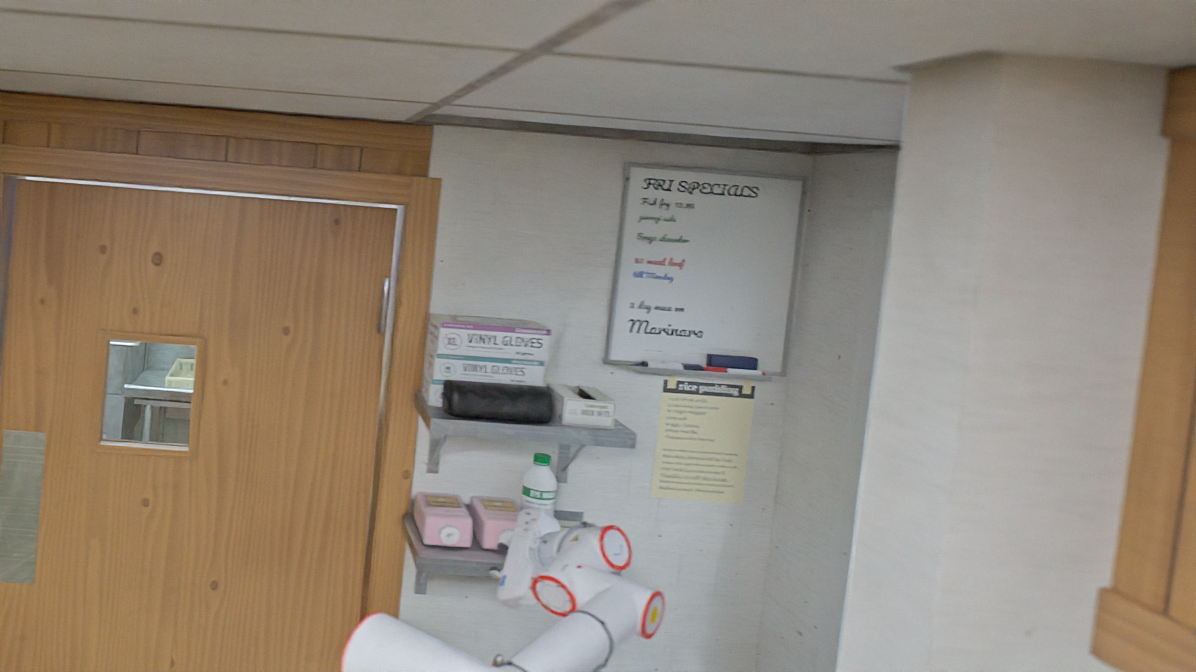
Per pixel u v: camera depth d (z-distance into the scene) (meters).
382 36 0.966
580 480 2.075
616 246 2.053
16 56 1.320
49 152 2.021
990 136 0.790
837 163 1.958
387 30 0.926
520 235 2.050
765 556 2.086
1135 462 0.791
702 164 2.047
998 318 0.792
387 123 2.025
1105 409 0.796
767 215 2.044
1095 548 0.802
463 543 1.883
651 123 1.671
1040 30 0.693
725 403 2.068
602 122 1.767
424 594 2.080
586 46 0.931
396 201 2.032
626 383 2.066
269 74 1.318
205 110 2.021
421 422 2.066
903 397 0.871
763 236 2.046
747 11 0.717
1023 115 0.785
